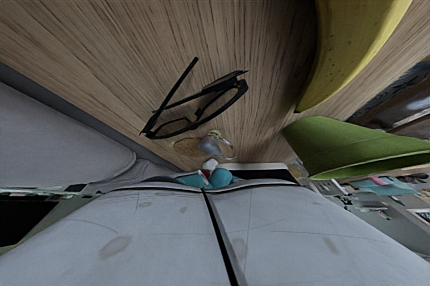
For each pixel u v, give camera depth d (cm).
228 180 8.6
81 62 8.9
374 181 103.1
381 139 9.3
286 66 10.1
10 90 9.5
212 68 9.9
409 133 82.1
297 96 13.1
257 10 7.0
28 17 6.7
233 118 15.8
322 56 7.9
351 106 15.1
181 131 11.0
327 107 15.0
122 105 12.7
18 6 6.4
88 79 10.1
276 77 10.9
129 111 13.6
